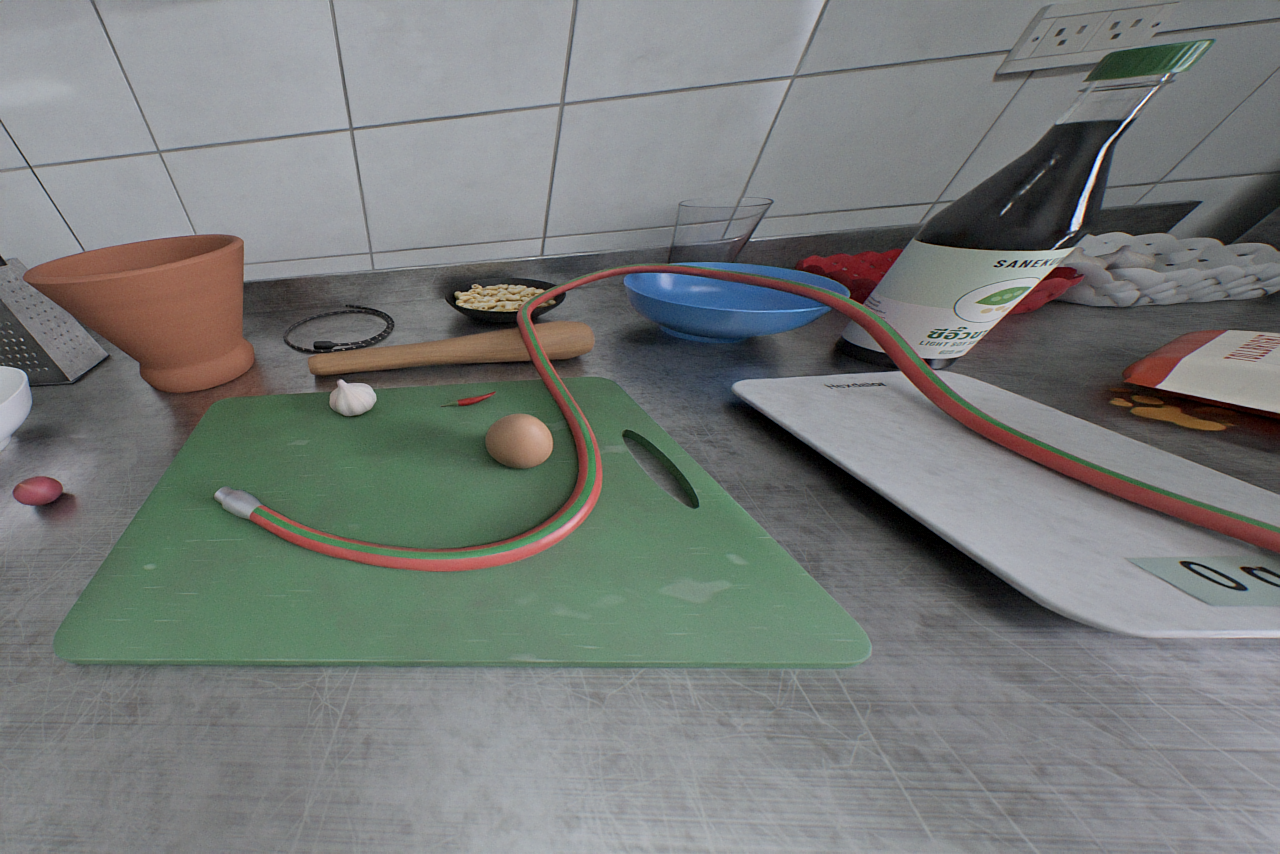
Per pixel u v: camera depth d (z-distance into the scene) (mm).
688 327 410
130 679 199
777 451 289
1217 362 279
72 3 440
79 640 210
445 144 519
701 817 142
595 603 200
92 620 219
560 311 555
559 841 140
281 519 251
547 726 168
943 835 133
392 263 630
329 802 154
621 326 495
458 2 431
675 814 143
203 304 386
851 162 519
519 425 259
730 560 213
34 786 167
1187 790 136
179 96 493
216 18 445
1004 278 295
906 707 162
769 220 570
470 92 482
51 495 309
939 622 187
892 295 342
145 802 159
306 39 454
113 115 509
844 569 212
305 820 151
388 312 618
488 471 288
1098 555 192
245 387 452
